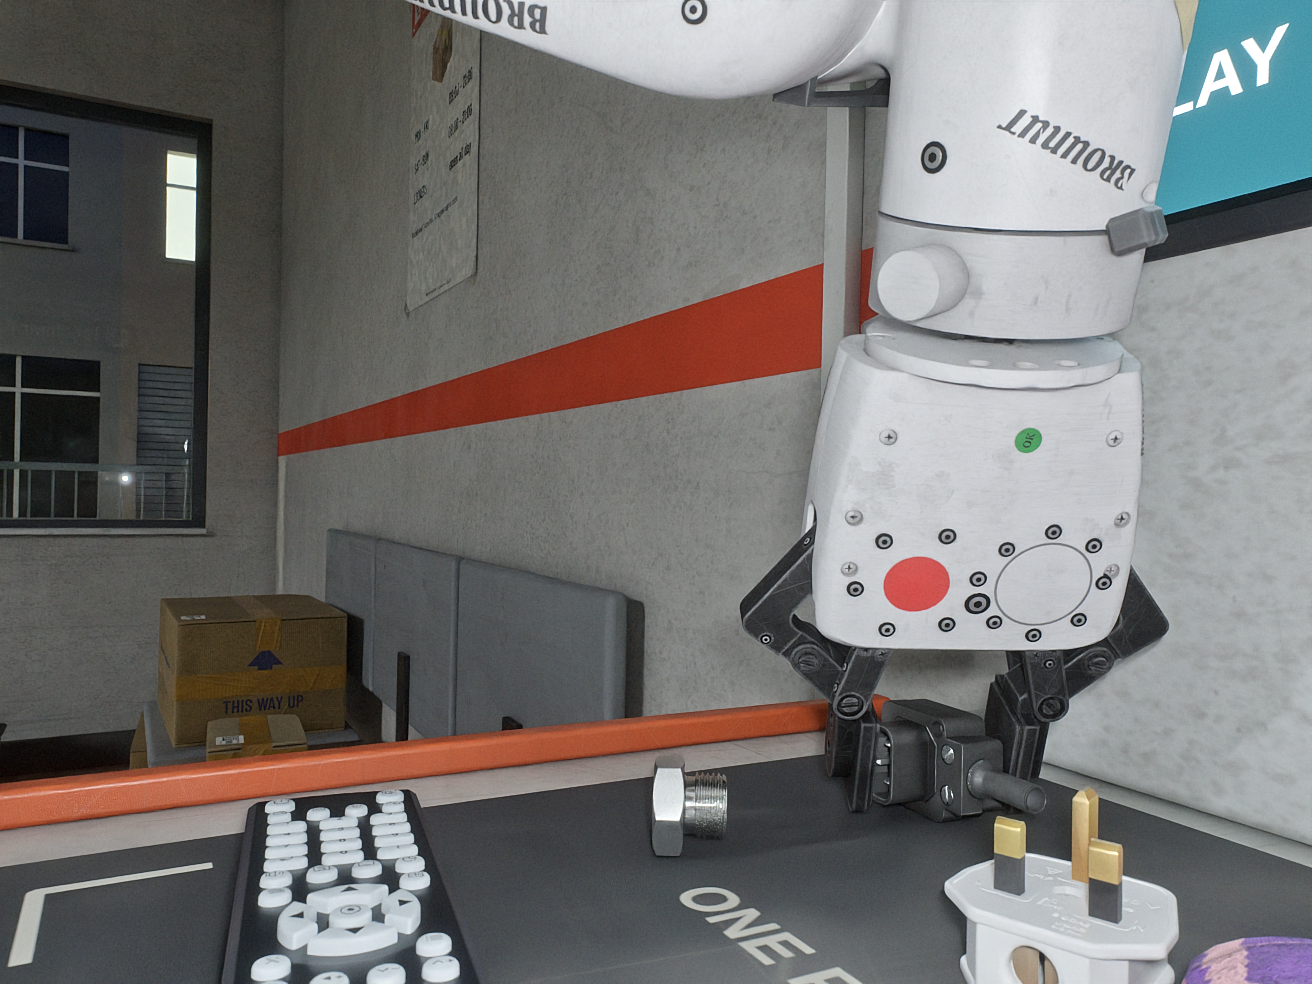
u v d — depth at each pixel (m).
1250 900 0.304
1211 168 0.381
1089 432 0.294
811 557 0.330
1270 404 0.367
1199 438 0.390
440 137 1.705
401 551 1.727
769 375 0.819
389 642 1.790
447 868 0.312
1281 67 0.360
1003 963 0.232
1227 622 0.380
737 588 0.857
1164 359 0.404
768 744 0.482
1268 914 0.294
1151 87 0.249
